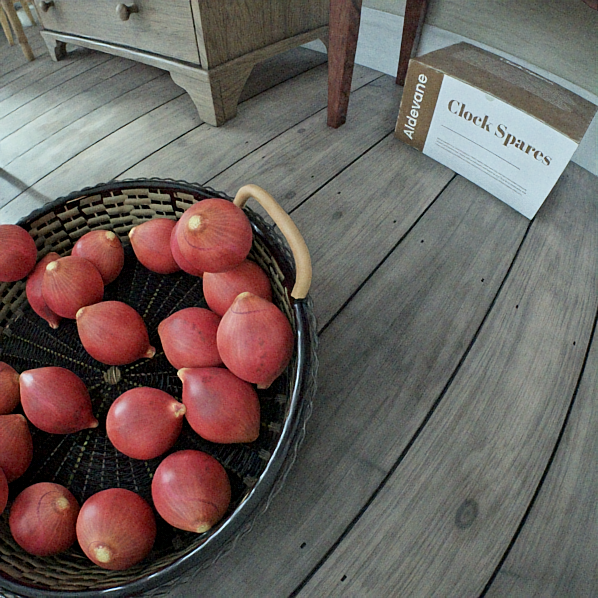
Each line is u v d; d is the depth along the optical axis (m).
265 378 0.310
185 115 0.693
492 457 0.333
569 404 0.359
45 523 0.232
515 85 0.479
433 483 0.323
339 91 0.583
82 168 0.605
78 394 0.318
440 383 0.382
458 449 0.340
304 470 0.334
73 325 0.419
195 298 0.440
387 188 0.558
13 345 0.396
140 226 0.409
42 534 0.228
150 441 0.286
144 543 0.238
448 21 0.632
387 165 0.591
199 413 0.296
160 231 0.401
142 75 0.833
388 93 0.746
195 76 0.583
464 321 0.425
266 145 0.622
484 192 0.560
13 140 0.694
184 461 0.271
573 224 0.526
